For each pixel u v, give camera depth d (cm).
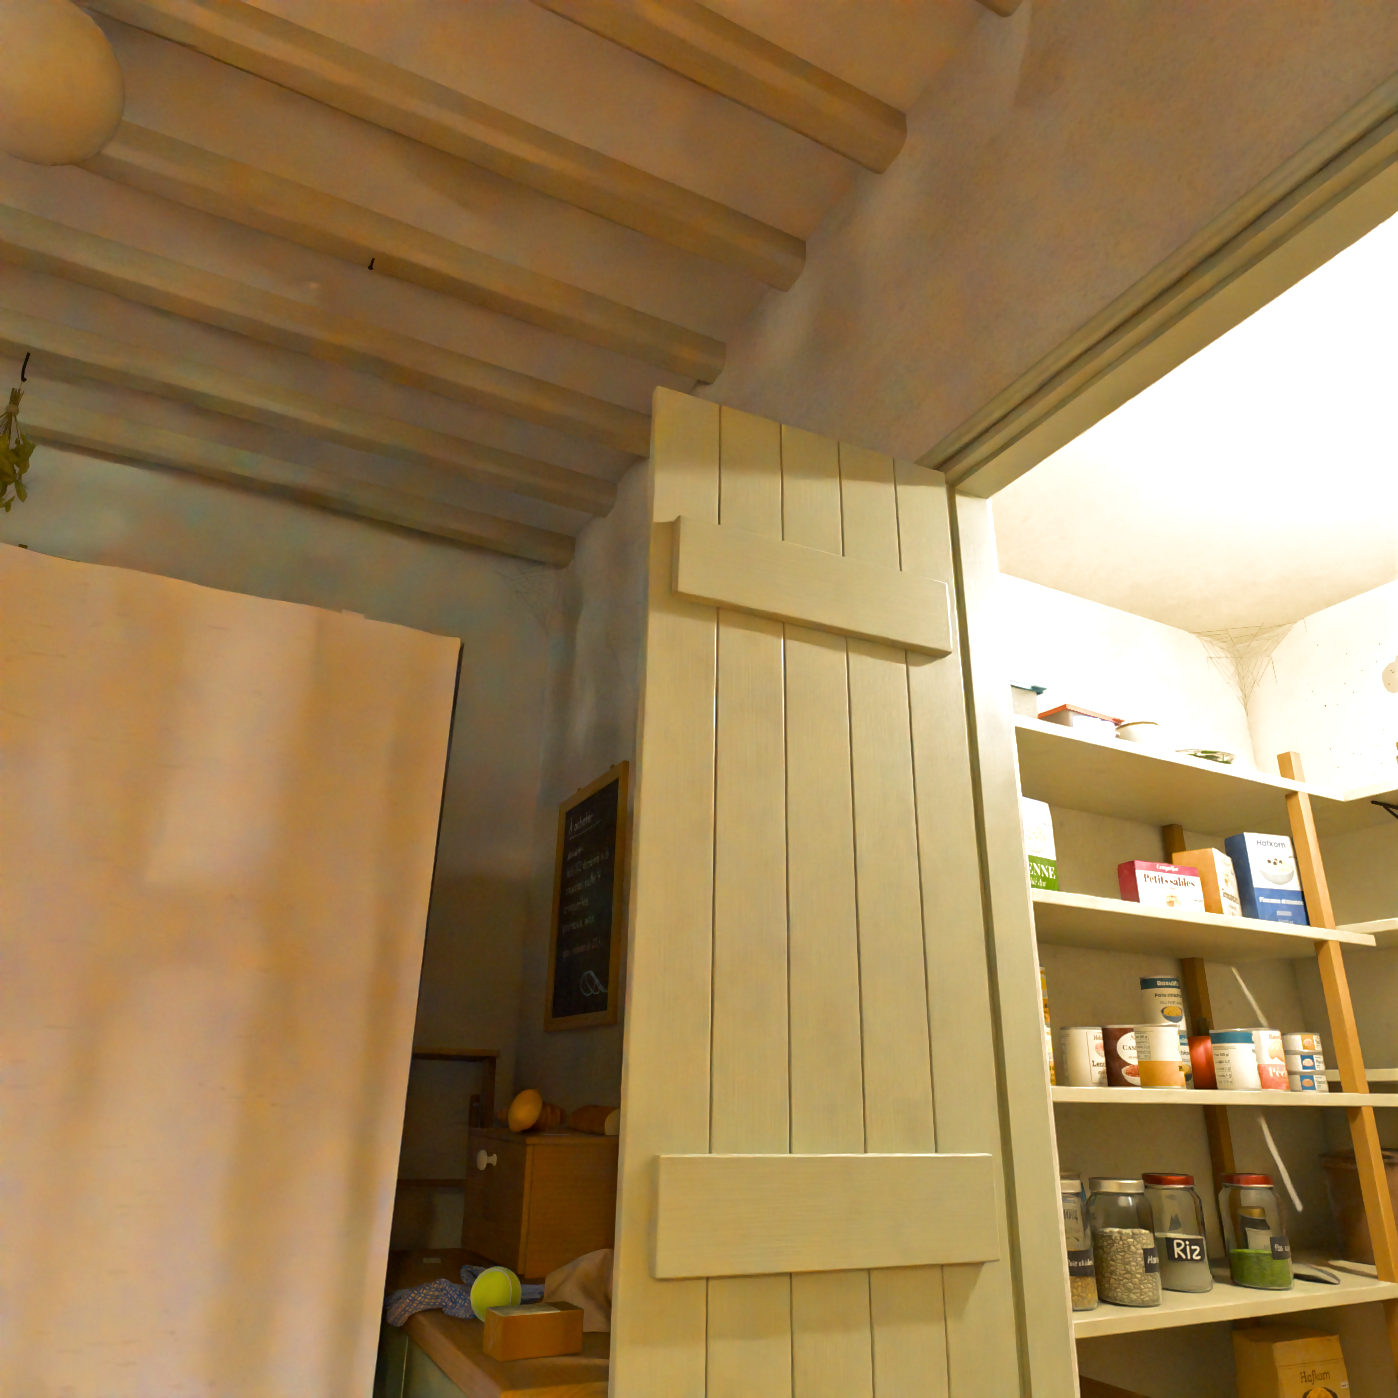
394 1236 255.6
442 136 180.9
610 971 227.5
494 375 248.2
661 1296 95.4
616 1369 91.7
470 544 331.0
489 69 176.2
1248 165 110.3
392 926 142.1
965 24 166.4
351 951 138.1
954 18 165.6
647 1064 102.4
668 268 218.6
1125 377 128.4
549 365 249.1
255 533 299.3
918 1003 117.8
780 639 127.4
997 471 148.5
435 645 159.1
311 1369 120.2
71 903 125.0
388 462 289.5
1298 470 205.0
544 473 286.5
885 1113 111.3
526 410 254.1
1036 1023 126.2
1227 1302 161.1
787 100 172.5
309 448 283.9
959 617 145.8
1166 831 242.6
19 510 271.2
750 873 114.5
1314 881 207.6
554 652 323.8
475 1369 107.2
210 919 132.1
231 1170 122.8
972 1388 104.7
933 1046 116.6
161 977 127.3
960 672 138.1
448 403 263.9
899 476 146.2
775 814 118.5
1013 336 142.4
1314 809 227.4
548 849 291.2
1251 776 208.3
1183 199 118.1
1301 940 203.4
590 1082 230.8
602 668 277.8
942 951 121.6
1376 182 99.8
